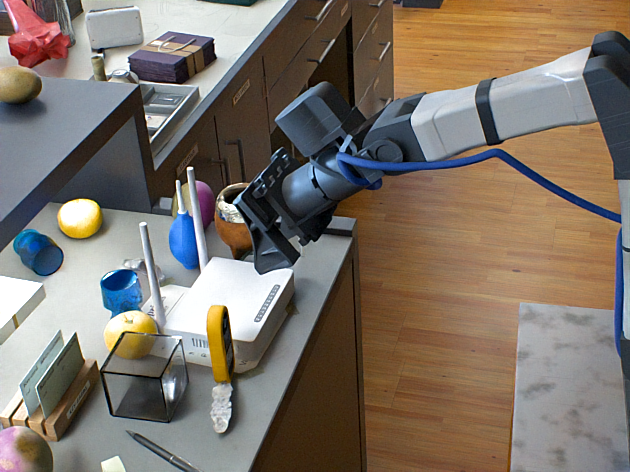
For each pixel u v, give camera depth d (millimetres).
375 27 3158
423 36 4342
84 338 1303
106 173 1545
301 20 2363
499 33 4318
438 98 952
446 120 928
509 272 2797
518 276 2778
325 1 2486
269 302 1288
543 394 1129
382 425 2309
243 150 2061
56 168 1264
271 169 1079
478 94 910
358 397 1664
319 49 2547
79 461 1113
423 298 2718
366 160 959
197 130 1762
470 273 2804
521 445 1064
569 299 2674
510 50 4151
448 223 3035
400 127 944
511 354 2496
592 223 2986
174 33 2001
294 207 1063
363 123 986
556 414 1101
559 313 1254
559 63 886
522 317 1251
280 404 1173
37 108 1419
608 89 833
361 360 1647
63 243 1506
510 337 2553
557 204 3091
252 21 2160
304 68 2433
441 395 2383
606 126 852
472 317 2633
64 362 1166
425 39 4311
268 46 2095
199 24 2164
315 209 1046
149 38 2110
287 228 1177
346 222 1486
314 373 1345
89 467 1104
